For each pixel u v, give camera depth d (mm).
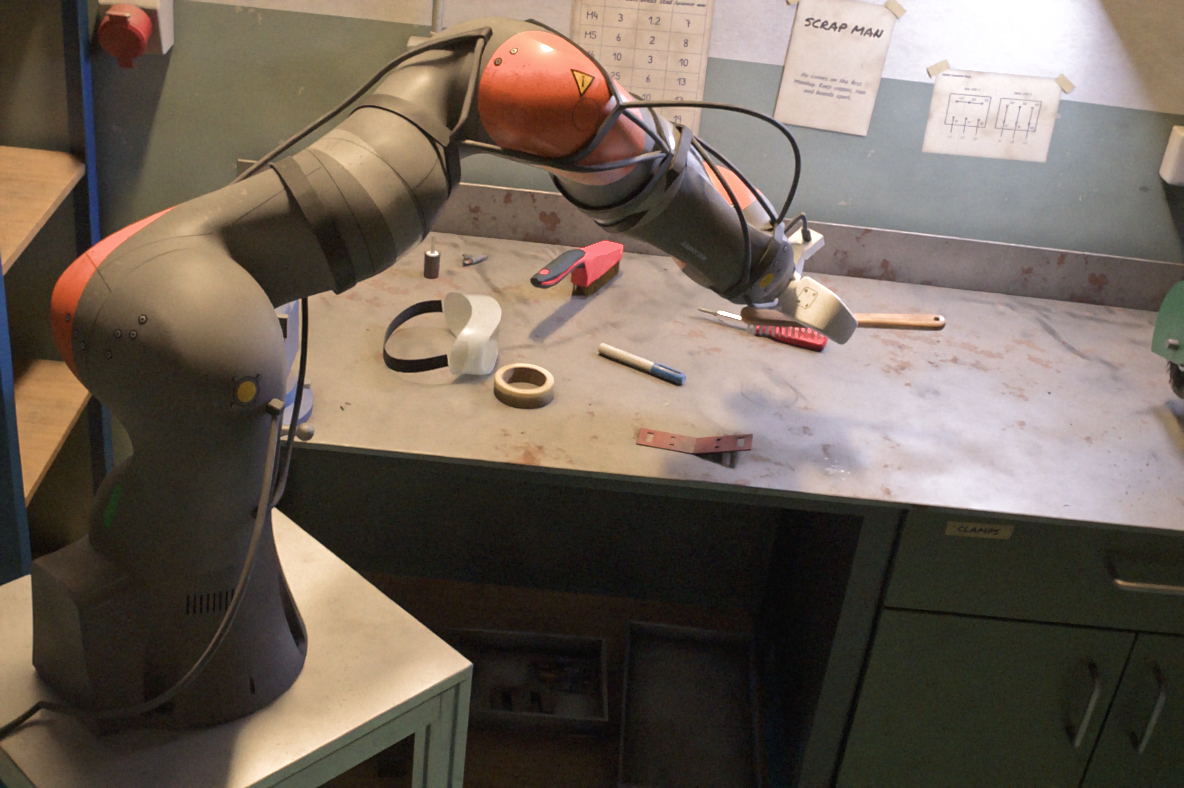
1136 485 2041
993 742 2190
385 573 2868
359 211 1379
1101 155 2415
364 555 2848
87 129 2364
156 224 1357
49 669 1462
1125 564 2023
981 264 2481
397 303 2246
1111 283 2494
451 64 1484
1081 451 2101
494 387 2051
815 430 2069
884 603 2064
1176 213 2464
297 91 2383
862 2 2294
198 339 1271
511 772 2417
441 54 1494
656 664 2673
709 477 1942
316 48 2346
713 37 2328
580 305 2305
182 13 2320
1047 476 2035
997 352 2327
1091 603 2057
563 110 1441
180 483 1327
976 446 2081
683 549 2829
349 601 1638
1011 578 2037
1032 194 2452
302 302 1497
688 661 2689
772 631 2869
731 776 2458
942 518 1989
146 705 1336
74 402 2507
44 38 2342
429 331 2185
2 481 2192
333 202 1373
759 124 2399
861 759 2211
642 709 2570
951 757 2207
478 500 2779
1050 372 2291
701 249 1705
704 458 1979
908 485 1978
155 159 2445
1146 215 2467
